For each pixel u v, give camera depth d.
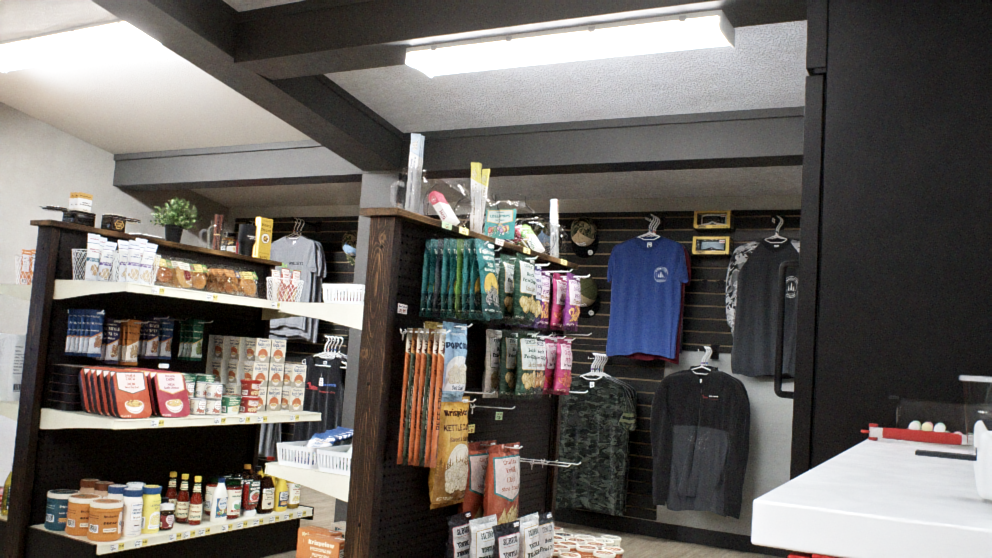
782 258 4.953
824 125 2.163
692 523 5.154
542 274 3.415
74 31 4.249
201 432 4.182
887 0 2.111
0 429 4.792
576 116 4.464
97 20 4.151
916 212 2.031
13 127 5.536
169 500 3.725
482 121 4.701
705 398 4.896
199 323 4.010
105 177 6.150
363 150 4.818
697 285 5.277
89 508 3.280
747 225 5.175
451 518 2.741
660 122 4.303
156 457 3.949
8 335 3.649
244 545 3.968
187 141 5.706
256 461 4.483
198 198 6.906
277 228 6.899
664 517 5.236
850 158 2.114
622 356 5.266
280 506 4.096
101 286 3.344
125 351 3.675
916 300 2.011
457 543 2.726
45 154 5.738
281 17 3.777
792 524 0.729
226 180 5.682
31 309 3.455
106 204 6.162
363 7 3.567
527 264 3.005
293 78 4.232
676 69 3.827
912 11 2.082
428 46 3.482
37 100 5.341
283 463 2.750
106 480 3.716
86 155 6.011
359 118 4.695
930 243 2.010
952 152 2.008
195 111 5.154
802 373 2.113
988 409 1.918
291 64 3.847
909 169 2.048
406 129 4.967
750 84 3.861
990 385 1.921
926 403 1.978
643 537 5.213
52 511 3.364
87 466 3.633
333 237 6.625
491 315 2.660
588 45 3.187
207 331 4.205
